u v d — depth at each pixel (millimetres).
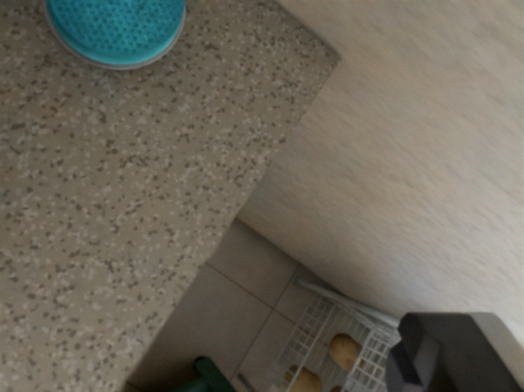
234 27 286
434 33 244
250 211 1014
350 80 330
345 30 285
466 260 503
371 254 721
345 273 990
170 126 264
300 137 477
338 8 271
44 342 229
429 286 684
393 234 573
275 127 287
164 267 254
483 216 391
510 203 347
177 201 260
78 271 238
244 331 1176
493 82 249
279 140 287
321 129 430
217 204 268
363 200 530
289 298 1229
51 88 245
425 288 707
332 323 1262
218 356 1146
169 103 266
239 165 276
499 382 66
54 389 228
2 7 242
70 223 240
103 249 244
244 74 284
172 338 1114
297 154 526
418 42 257
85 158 247
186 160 265
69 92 248
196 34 277
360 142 406
